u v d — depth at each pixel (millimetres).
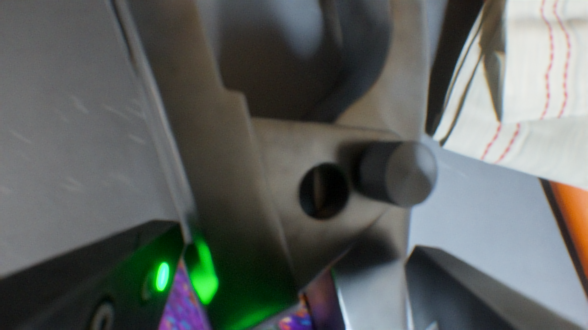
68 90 115
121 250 66
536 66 111
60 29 114
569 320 55
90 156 117
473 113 120
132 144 118
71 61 115
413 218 133
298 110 126
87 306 51
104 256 62
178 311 121
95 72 116
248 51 123
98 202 117
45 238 115
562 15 115
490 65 118
